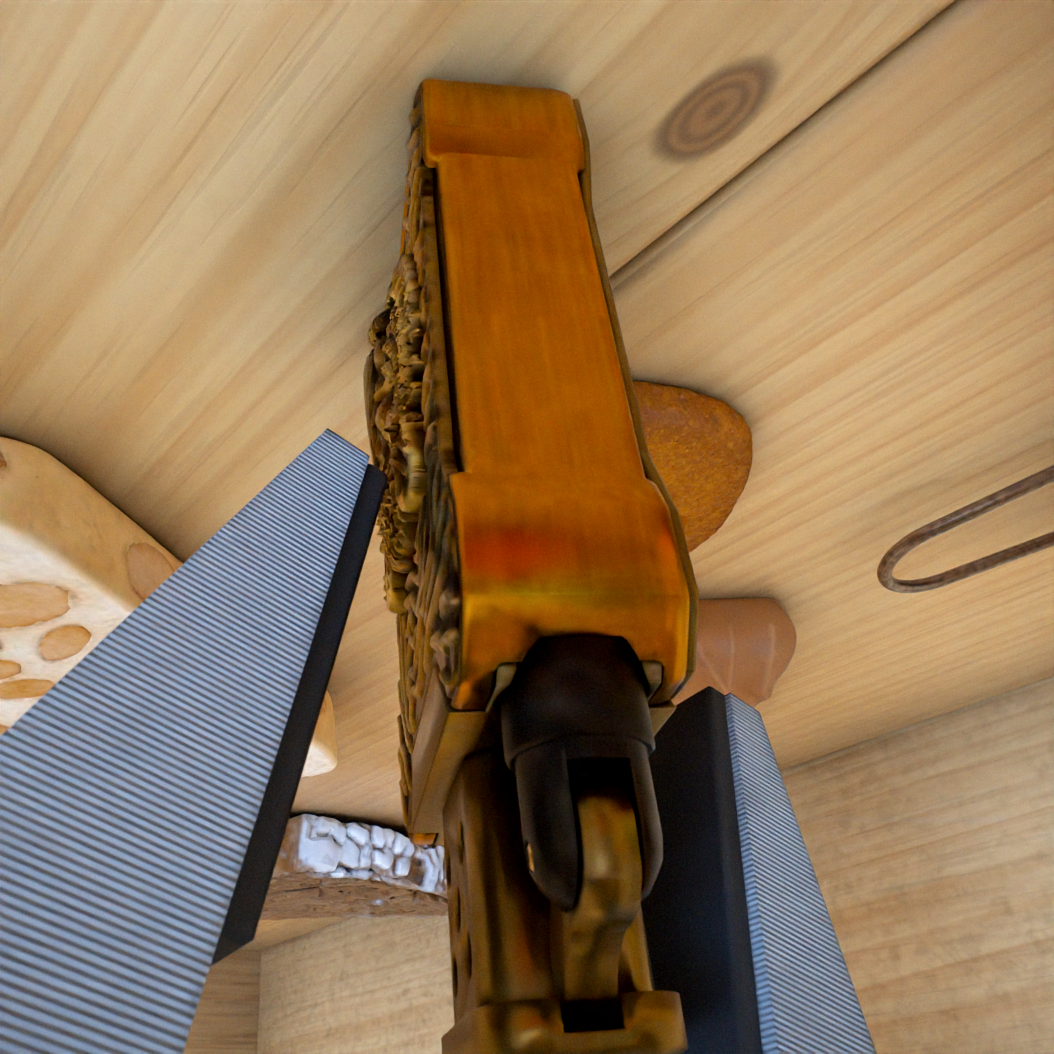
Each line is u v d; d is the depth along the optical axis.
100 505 0.119
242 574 0.051
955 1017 0.198
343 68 0.077
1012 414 0.123
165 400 0.108
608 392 0.059
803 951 0.062
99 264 0.091
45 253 0.090
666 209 0.091
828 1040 0.058
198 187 0.085
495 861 0.053
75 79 0.076
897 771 0.223
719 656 0.154
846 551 0.150
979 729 0.213
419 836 0.071
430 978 0.315
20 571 0.109
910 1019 0.204
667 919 0.065
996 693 0.208
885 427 0.123
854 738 0.225
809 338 0.108
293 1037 0.358
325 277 0.095
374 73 0.077
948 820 0.211
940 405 0.120
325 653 0.052
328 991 0.352
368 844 0.243
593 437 0.057
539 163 0.072
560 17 0.075
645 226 0.093
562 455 0.056
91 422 0.110
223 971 0.379
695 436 0.112
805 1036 0.057
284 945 0.382
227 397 0.109
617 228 0.093
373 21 0.074
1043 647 0.188
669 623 0.050
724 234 0.094
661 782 0.073
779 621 0.157
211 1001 0.370
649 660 0.051
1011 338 0.111
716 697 0.074
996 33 0.079
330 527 0.058
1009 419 0.124
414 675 0.067
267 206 0.087
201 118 0.080
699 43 0.077
